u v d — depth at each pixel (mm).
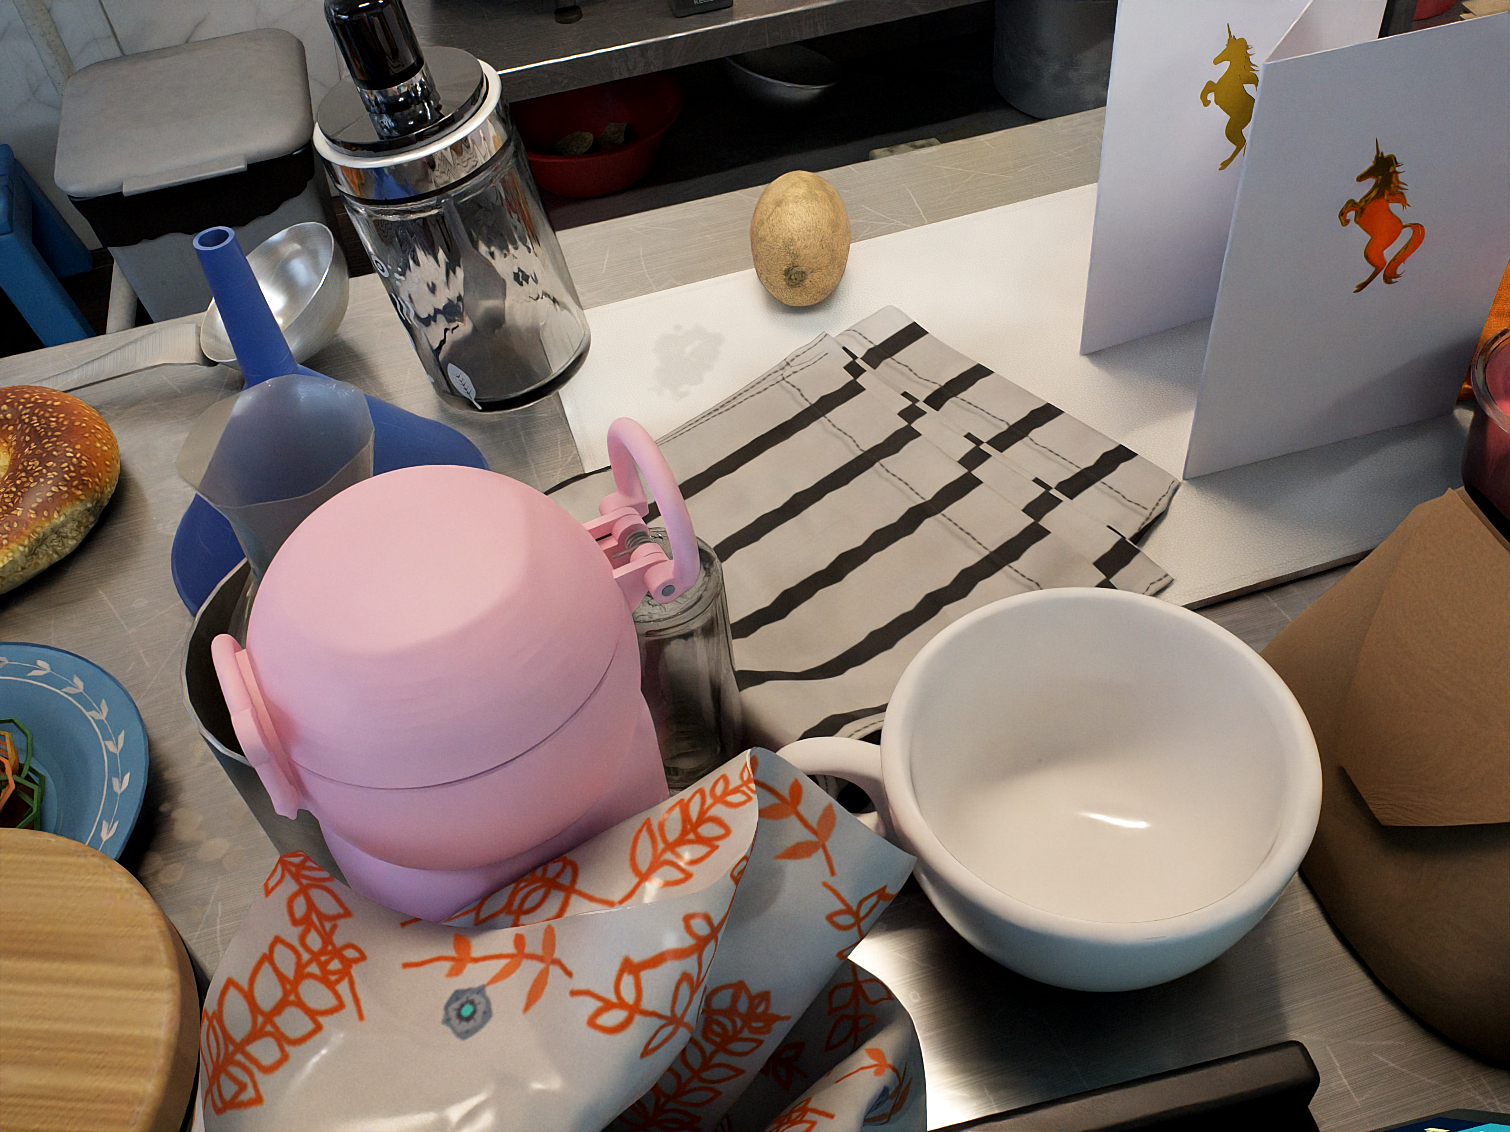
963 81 2108
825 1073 299
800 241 529
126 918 249
